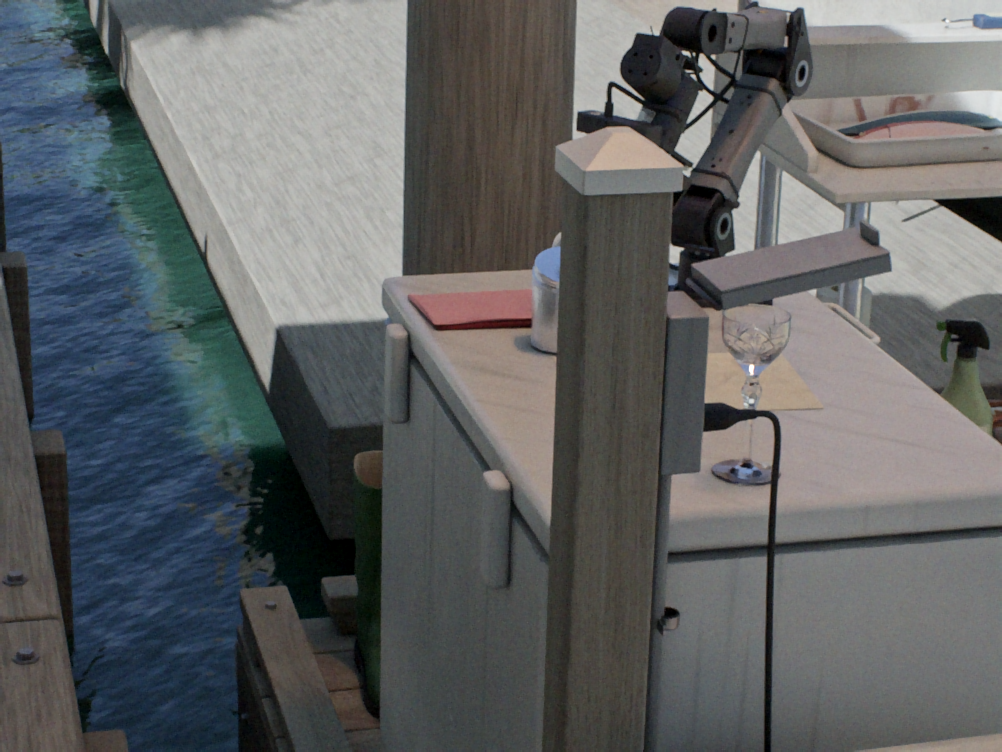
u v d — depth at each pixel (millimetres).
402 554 3184
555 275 2879
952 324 3830
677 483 2514
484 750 2767
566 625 2354
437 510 2946
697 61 3100
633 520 2321
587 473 2290
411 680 3175
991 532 2562
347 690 3867
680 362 2278
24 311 6206
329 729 3571
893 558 2527
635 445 2293
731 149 3109
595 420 2273
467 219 4046
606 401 2269
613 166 2186
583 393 2260
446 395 2855
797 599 2513
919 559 2536
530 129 4008
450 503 2869
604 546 2323
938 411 2755
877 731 2598
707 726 2538
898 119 3879
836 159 3727
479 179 4020
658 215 2217
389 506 3255
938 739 2623
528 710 2546
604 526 2315
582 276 2223
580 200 2213
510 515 2568
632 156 2198
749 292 2267
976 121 3913
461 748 2890
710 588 2481
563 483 2333
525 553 2518
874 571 2526
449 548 2890
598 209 2199
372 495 3786
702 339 2276
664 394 2287
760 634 2516
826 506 2485
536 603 2485
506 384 2804
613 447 2288
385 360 3092
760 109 3131
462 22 3936
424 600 3058
